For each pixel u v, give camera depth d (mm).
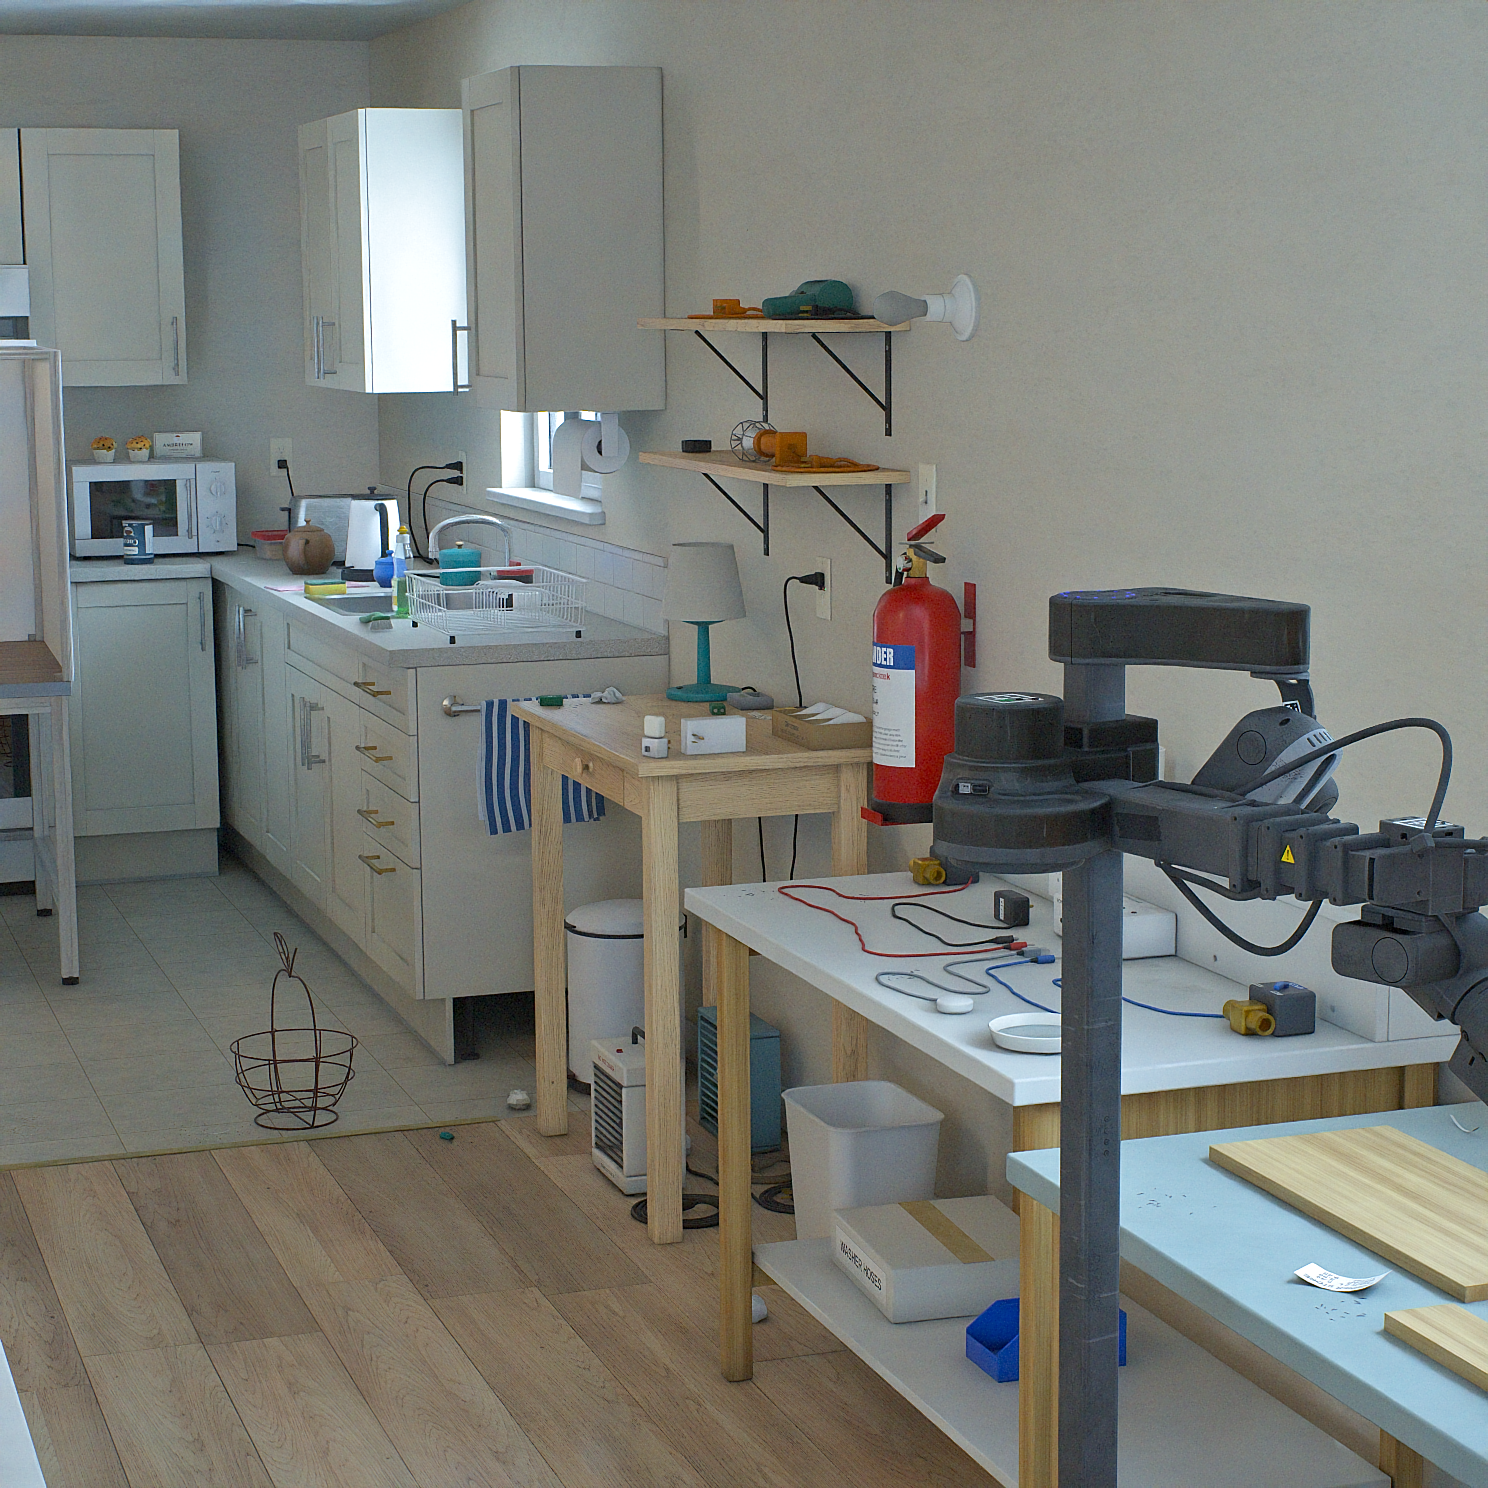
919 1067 5316
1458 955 2094
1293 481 3960
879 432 5324
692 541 6355
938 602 4899
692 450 5842
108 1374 4665
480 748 6381
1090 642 2337
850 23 5344
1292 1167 3087
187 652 8501
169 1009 7049
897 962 4028
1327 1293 2748
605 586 6946
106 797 8482
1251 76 4004
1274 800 2278
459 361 7833
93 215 8496
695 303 6247
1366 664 3813
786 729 5346
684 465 5641
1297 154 3903
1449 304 3588
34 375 7874
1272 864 2120
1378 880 2042
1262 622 2280
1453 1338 2582
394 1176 5698
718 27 6012
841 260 5450
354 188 7751
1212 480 4171
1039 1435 3531
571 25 6983
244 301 8989
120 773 8486
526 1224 5396
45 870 7736
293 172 8984
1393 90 3677
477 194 6603
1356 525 3817
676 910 5198
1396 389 3709
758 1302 4874
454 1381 4620
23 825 8322
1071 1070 2418
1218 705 4191
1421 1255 2803
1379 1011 3572
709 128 6099
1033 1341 3512
